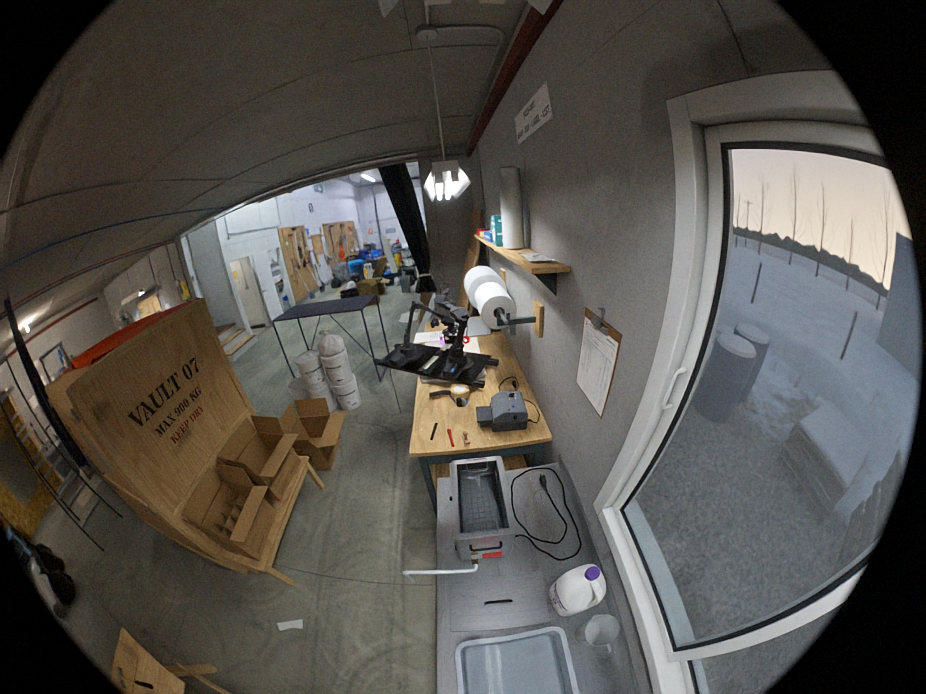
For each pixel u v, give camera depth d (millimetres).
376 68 957
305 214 8484
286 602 1041
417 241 3503
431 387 1834
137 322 1178
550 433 1316
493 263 2562
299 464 1804
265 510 1284
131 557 775
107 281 3070
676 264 383
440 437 1404
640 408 548
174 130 699
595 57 360
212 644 513
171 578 845
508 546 744
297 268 7984
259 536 1132
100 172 462
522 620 549
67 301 1832
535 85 742
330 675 613
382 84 1163
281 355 4637
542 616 546
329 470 2207
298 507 1817
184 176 1356
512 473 1173
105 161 431
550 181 921
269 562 1084
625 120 394
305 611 1010
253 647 639
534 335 1512
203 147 1097
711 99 152
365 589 1222
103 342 846
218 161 1457
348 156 2701
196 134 879
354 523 1709
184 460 1053
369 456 2356
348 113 1502
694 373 398
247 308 6212
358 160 2996
